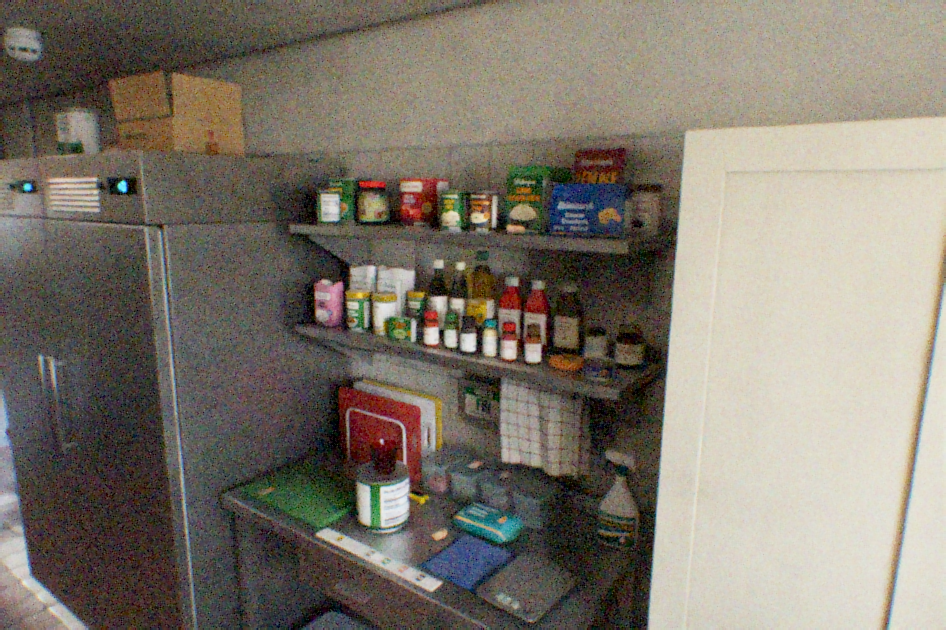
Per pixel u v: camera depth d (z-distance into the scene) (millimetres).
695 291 1067
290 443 2180
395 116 2052
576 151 1625
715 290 1055
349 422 2169
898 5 1233
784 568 1059
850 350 949
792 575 1053
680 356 1101
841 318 950
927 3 1206
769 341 1016
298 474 2041
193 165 1764
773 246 991
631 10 1543
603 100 1622
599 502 1789
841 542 999
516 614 1355
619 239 1401
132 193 1691
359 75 2119
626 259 1482
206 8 1879
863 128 890
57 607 2736
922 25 1215
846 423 968
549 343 1731
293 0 1794
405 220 1847
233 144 2102
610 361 1510
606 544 1654
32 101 3721
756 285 1015
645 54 1540
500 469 1988
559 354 1627
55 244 2043
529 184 1545
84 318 1998
